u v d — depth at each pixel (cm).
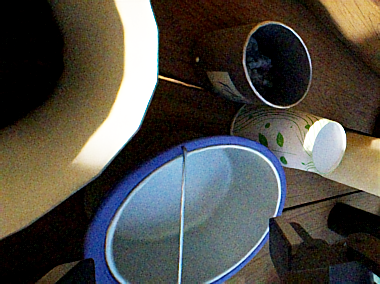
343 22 29.2
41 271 13.5
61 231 13.7
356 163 28.2
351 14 27.0
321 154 19.6
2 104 10.4
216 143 13.5
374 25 28.4
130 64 8.6
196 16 17.7
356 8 25.5
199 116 19.2
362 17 27.1
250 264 27.3
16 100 10.7
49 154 8.3
